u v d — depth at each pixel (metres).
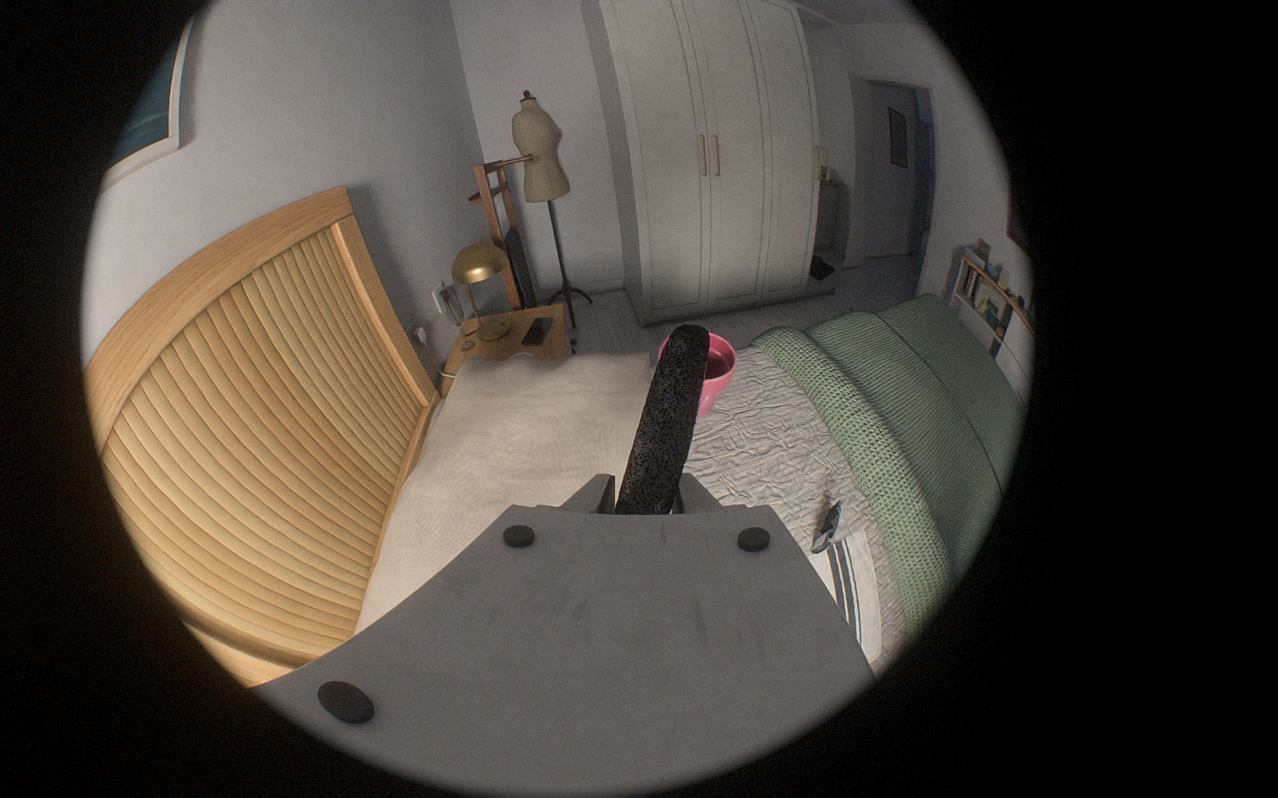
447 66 1.160
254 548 0.156
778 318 1.674
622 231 2.017
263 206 0.305
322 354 0.414
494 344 0.985
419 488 0.323
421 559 0.243
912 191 1.474
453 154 1.254
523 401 0.429
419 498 0.312
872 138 1.222
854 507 0.242
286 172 0.347
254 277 0.275
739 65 0.960
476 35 1.292
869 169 1.405
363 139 0.583
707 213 1.459
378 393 0.556
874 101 1.076
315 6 0.222
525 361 0.535
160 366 0.099
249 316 0.264
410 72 0.787
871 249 2.021
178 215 0.128
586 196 1.984
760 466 0.384
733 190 1.379
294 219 0.340
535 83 1.530
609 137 1.672
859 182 1.501
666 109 1.166
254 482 0.209
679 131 1.226
